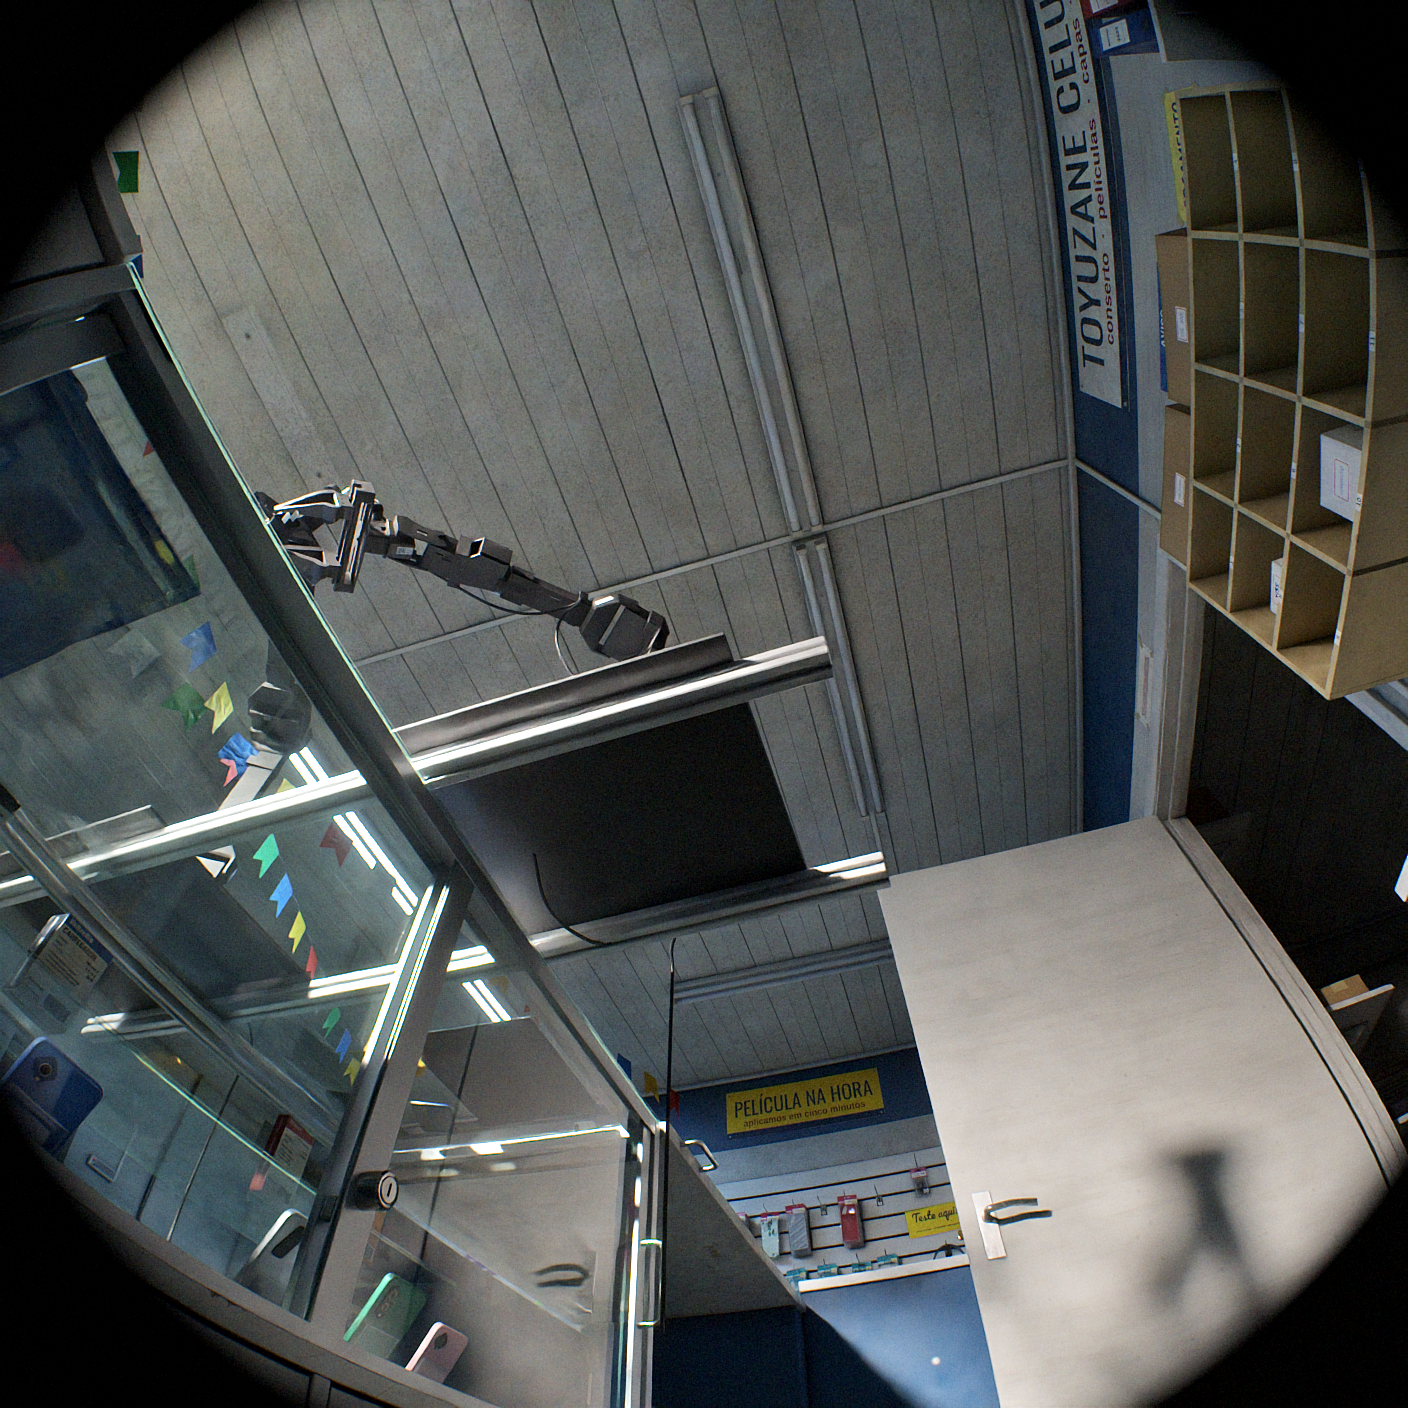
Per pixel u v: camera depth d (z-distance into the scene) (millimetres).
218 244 1856
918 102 1751
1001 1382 1241
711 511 2353
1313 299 833
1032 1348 1278
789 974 3552
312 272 1922
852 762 2842
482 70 1679
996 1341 1311
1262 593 1219
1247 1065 1606
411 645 2575
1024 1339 1297
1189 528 1303
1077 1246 1416
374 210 1849
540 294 1992
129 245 426
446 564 1002
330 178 1793
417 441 2201
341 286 1948
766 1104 4008
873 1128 3729
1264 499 1116
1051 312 2044
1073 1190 1514
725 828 787
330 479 2251
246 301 1948
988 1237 1483
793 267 1975
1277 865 3380
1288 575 1051
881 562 2465
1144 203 1467
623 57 1681
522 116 1746
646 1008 3789
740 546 2420
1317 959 3654
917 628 2607
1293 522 1003
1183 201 1328
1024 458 2283
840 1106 3879
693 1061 4081
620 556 2428
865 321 2056
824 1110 3886
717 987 3599
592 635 1120
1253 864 3364
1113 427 1958
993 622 2602
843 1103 3888
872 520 2384
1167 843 2216
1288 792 3113
